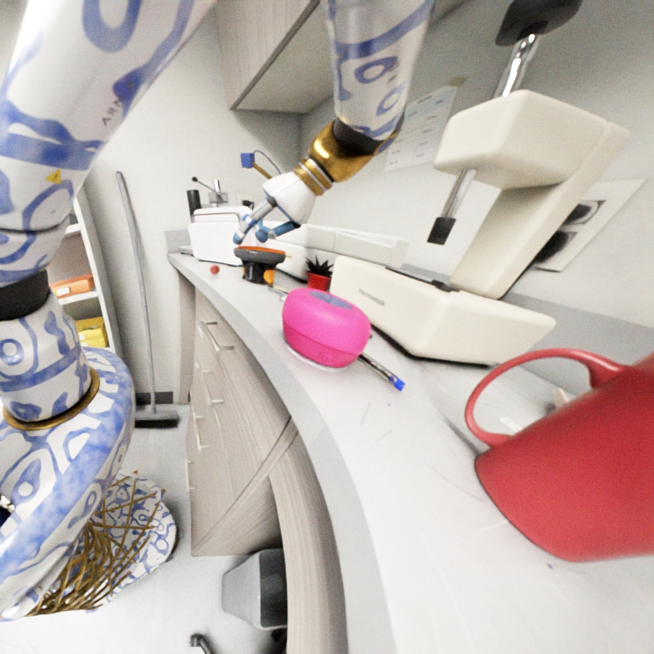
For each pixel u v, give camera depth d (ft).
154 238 2.260
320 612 0.226
